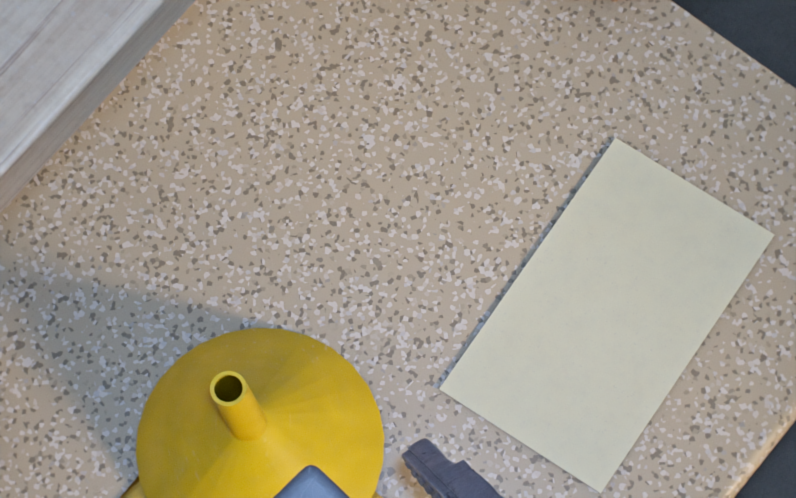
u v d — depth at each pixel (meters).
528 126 0.905
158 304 0.887
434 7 0.921
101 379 0.878
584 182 0.896
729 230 0.888
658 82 0.909
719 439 0.865
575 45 0.915
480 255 0.889
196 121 0.909
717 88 0.908
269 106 0.910
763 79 0.908
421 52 0.916
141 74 0.916
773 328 0.877
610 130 0.903
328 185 0.900
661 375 0.872
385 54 0.916
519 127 0.905
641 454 0.864
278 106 0.910
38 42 0.451
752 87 0.907
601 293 0.882
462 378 0.873
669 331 0.877
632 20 0.917
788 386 0.870
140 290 0.889
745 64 0.910
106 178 0.903
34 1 0.453
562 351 0.876
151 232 0.896
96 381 0.878
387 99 0.910
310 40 0.918
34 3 0.453
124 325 0.885
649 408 0.868
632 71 0.911
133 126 0.909
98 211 0.899
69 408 0.875
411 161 0.902
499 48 0.915
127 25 0.451
